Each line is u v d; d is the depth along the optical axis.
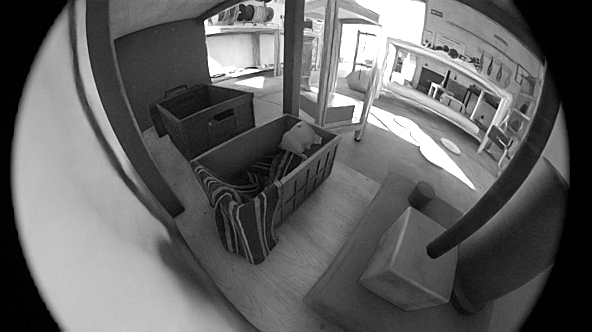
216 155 0.398
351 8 0.418
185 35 0.698
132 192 0.256
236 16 1.645
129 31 0.371
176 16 0.504
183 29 0.659
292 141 0.445
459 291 0.093
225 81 2.404
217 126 0.511
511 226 0.052
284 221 0.424
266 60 2.858
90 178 0.103
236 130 0.583
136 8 0.203
